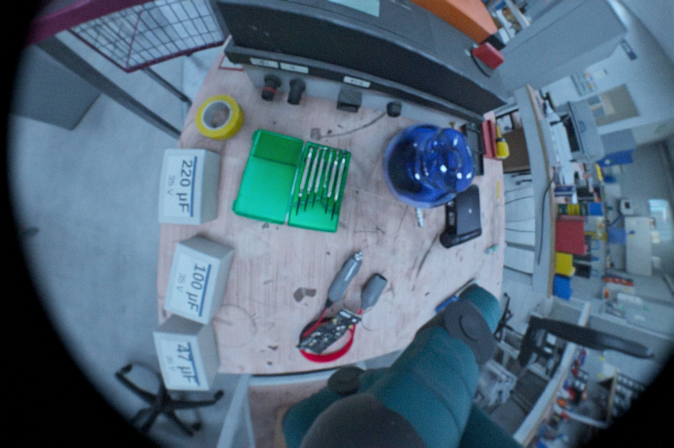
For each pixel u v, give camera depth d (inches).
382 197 9.21
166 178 4.33
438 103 8.29
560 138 26.83
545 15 21.81
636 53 52.90
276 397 14.69
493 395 11.17
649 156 76.04
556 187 23.10
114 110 19.24
